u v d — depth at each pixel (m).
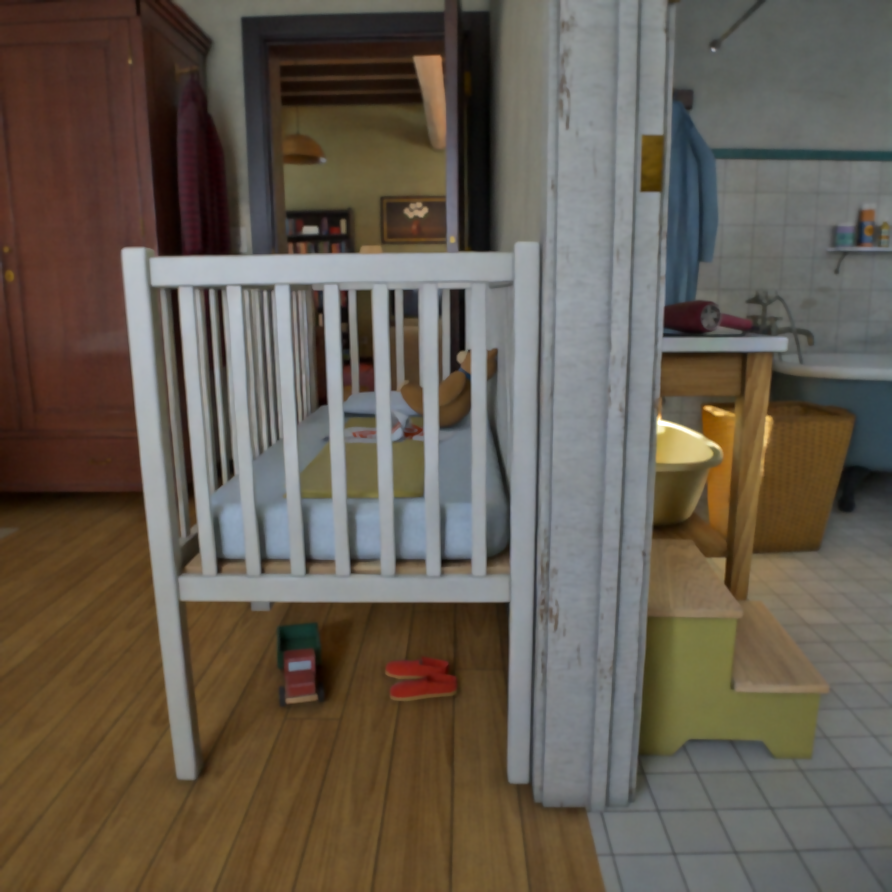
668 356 1.661
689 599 1.312
